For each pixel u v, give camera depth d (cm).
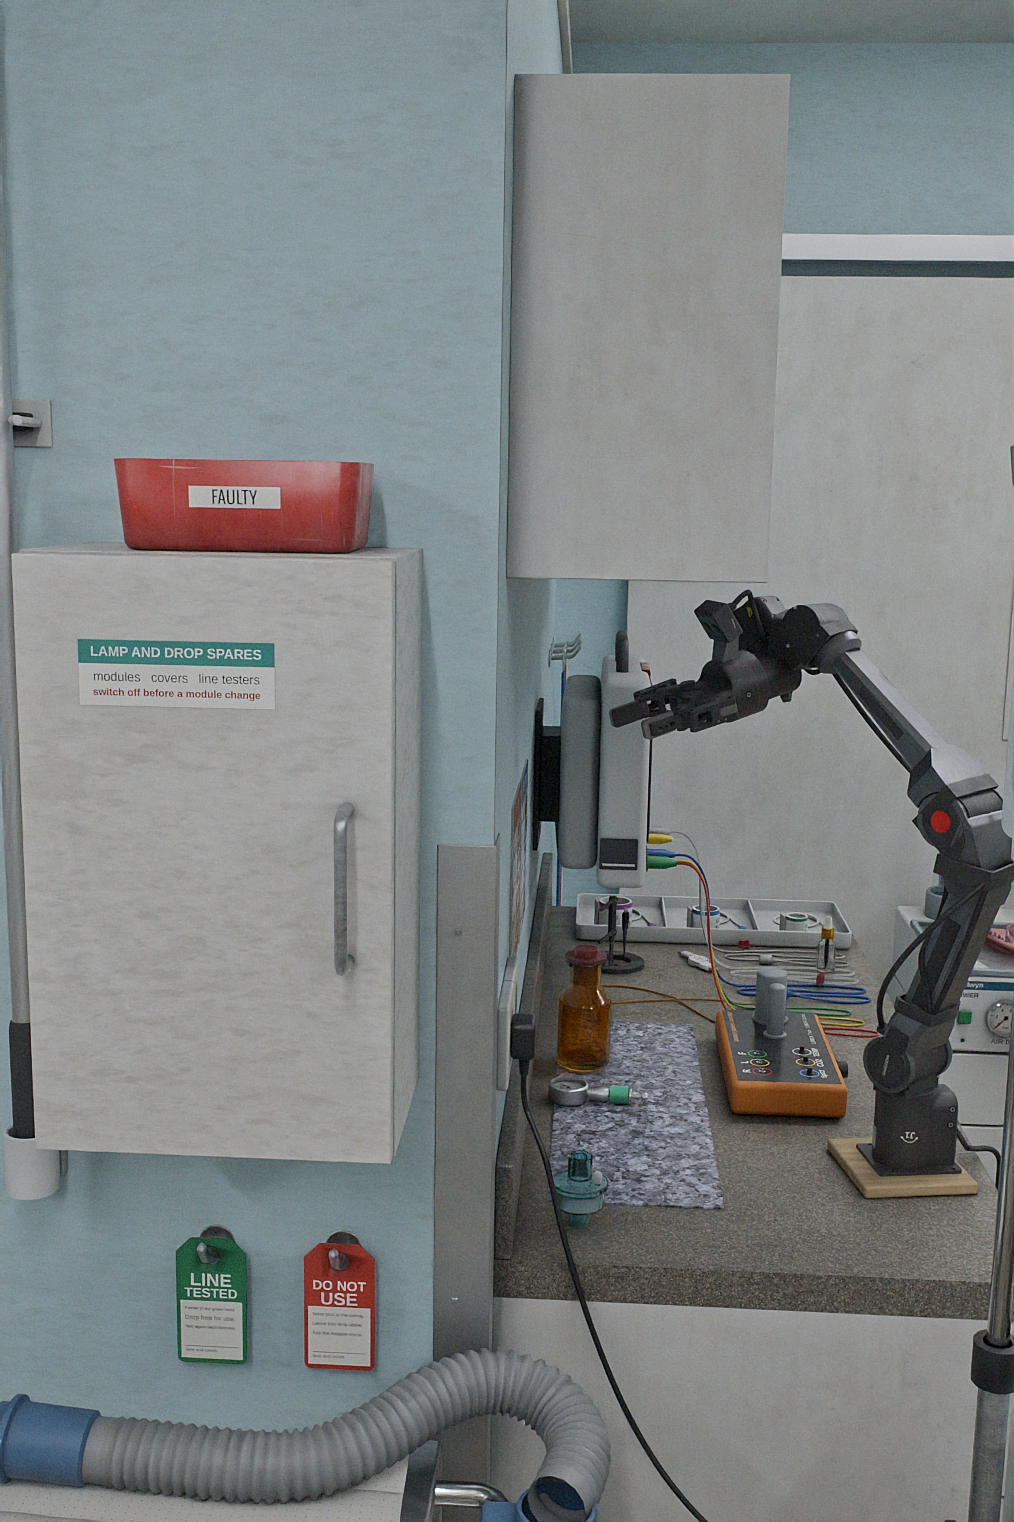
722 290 136.9
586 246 137.0
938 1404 151.6
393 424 130.0
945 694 314.1
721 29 291.3
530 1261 151.6
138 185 127.8
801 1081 186.5
